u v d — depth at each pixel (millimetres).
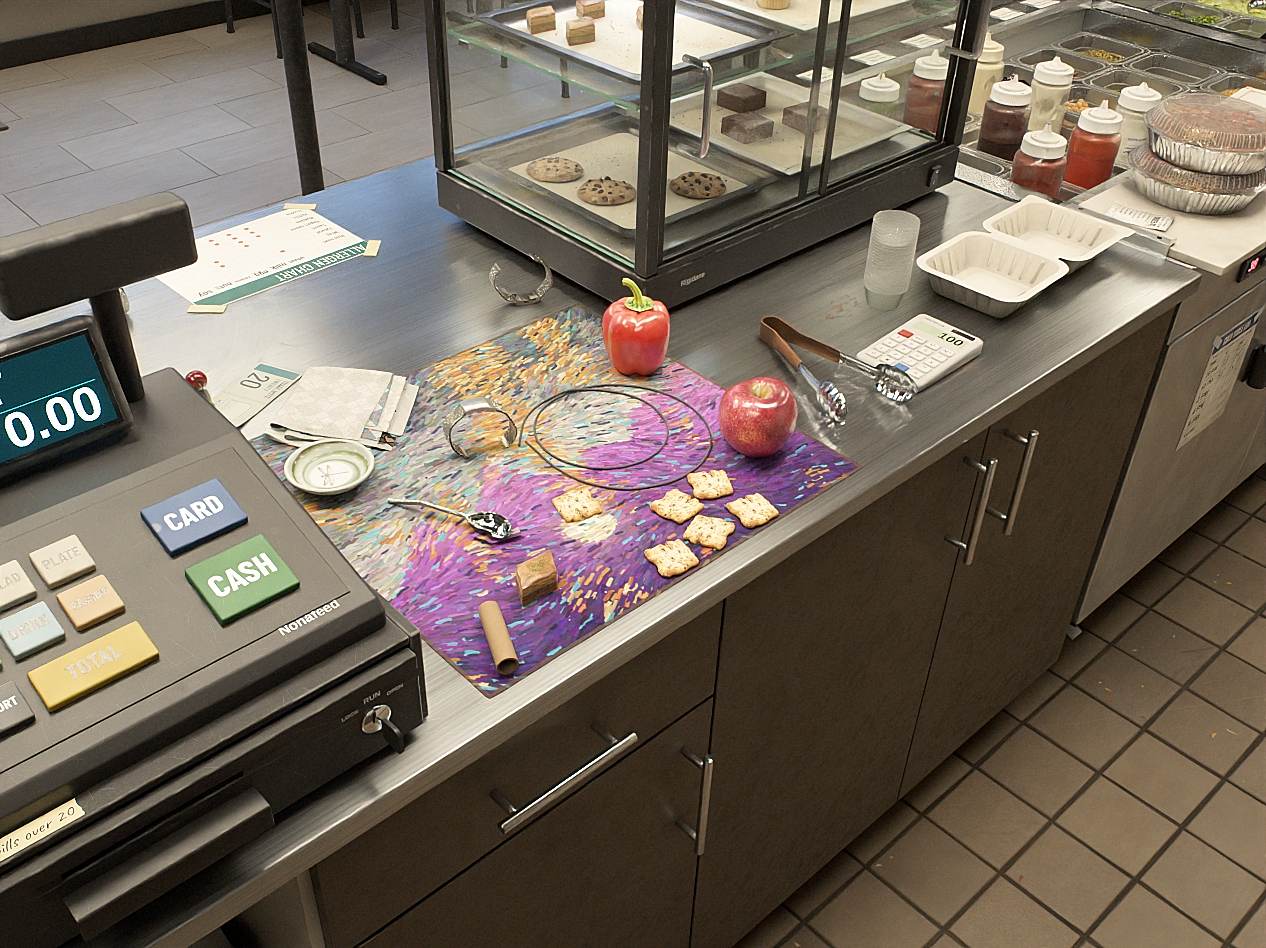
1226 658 2466
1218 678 2422
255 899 966
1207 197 1904
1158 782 2213
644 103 1465
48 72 4969
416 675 1028
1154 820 2145
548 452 1404
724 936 1773
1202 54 2716
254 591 986
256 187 4140
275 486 1070
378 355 1570
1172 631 2526
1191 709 2354
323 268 1753
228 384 1508
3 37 4941
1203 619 2556
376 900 1122
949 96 1930
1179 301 1789
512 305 1682
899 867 2055
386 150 4417
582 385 1523
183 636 955
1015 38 2716
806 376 1514
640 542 1285
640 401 1498
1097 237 1847
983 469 1553
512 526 1294
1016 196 2009
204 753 917
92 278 1037
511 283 1732
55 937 882
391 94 4866
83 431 1048
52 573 960
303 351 1574
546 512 1321
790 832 1762
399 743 990
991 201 1991
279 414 1419
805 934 1951
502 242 1832
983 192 2018
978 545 1749
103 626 947
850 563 1484
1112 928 1973
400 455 1397
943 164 1970
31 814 861
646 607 1209
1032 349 1621
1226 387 2224
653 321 1496
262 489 1064
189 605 974
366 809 1011
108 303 1063
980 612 1885
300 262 1764
